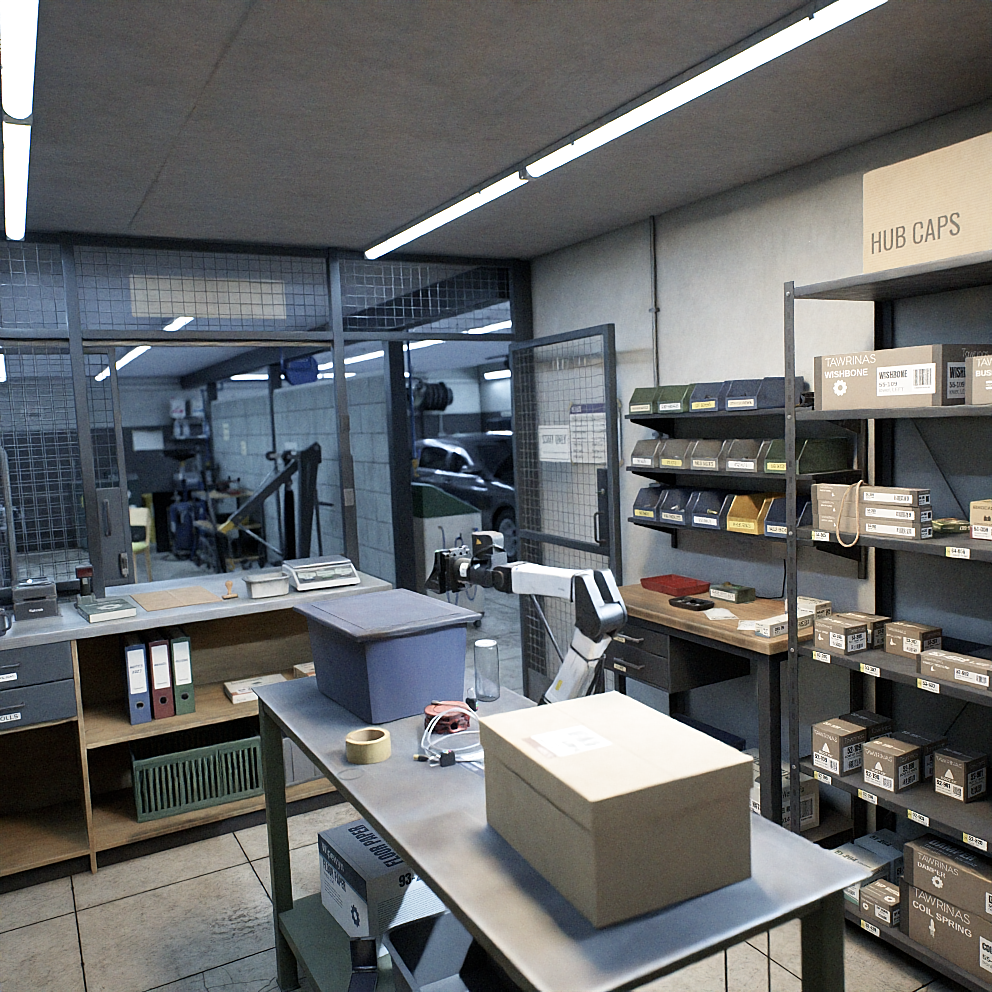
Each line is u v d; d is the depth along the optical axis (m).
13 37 1.735
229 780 3.627
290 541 7.238
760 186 3.273
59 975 2.689
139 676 3.451
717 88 2.323
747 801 1.379
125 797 3.737
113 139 2.513
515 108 2.402
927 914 2.429
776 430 3.306
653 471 3.546
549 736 1.504
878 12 1.917
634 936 1.253
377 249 4.061
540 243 4.300
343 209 3.443
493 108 2.394
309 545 7.319
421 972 2.168
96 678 3.753
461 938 2.216
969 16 1.961
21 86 1.974
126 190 3.044
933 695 2.826
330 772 1.952
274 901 2.548
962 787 2.435
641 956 1.207
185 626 3.919
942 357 2.250
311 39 1.919
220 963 2.709
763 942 2.690
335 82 2.164
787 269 3.194
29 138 2.386
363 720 2.210
